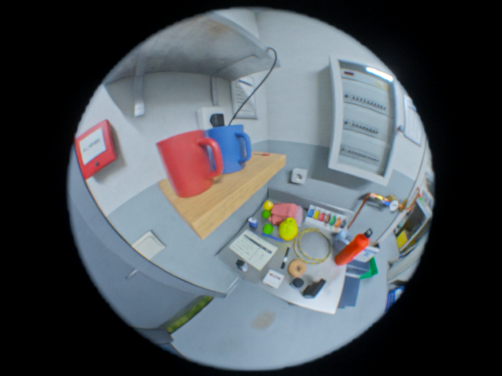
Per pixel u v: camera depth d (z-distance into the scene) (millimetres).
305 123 462
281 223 536
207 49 83
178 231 299
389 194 284
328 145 448
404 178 177
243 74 234
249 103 401
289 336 302
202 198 143
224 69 183
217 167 129
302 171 575
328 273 318
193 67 137
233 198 151
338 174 481
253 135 508
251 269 407
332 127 379
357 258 431
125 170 135
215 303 682
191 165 124
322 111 375
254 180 187
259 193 739
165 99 155
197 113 237
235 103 341
